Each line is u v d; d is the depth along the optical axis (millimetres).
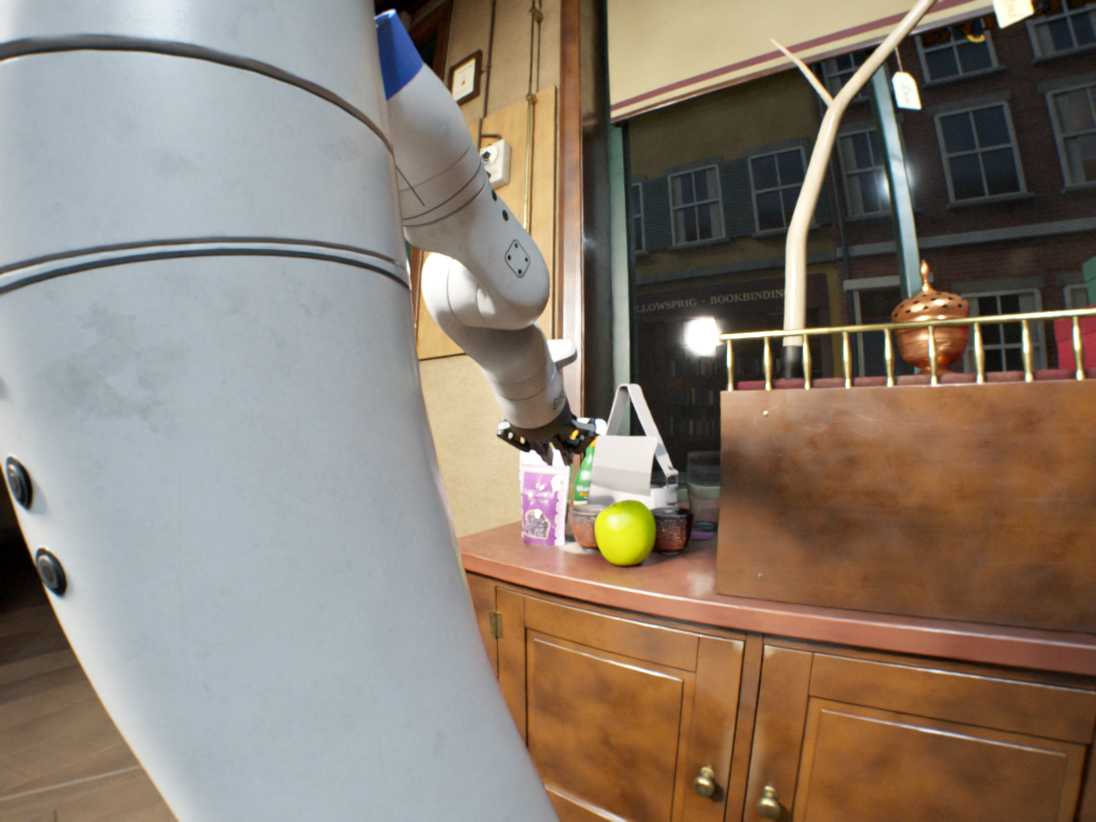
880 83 834
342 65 66
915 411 360
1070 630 272
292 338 59
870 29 812
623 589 496
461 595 92
